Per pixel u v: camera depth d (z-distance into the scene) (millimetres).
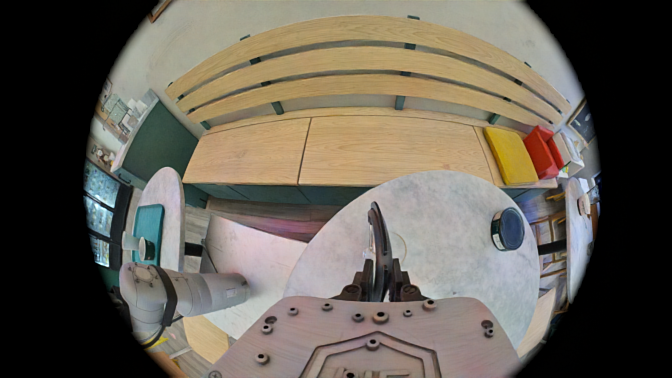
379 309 52
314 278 224
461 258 209
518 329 100
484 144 631
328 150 682
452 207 247
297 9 340
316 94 674
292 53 524
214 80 532
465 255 209
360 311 52
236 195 922
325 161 661
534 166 520
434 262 215
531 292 131
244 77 549
